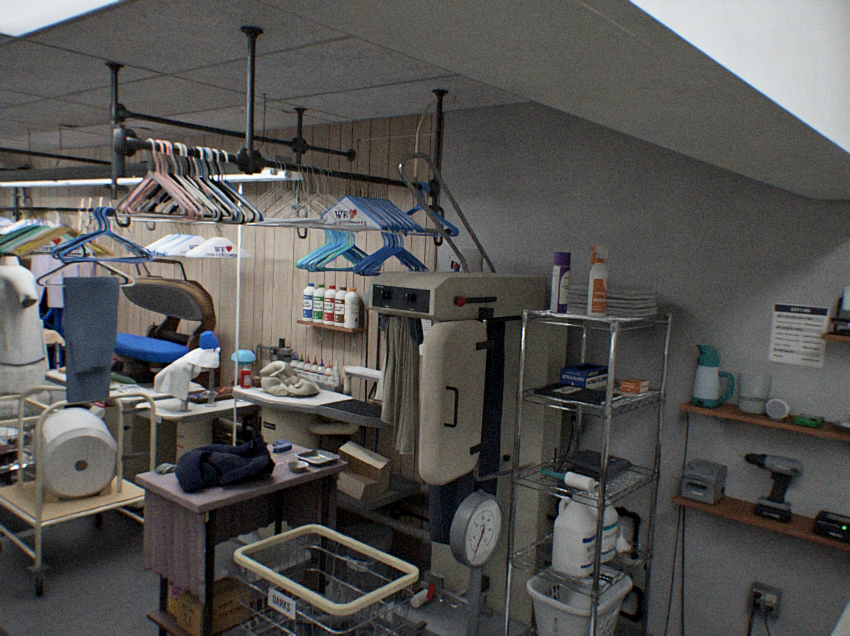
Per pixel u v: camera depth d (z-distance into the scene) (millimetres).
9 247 3437
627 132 1381
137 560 3802
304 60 2833
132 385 4348
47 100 4091
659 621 3111
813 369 2683
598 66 905
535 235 3429
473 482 3076
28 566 3689
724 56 875
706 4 812
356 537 3650
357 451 3636
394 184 3075
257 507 3330
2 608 3282
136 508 4122
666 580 3082
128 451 4660
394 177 4004
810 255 2674
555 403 3218
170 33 2561
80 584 3525
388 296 2765
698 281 2940
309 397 3938
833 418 2648
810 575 2721
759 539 2832
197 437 4174
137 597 3423
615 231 3165
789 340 2728
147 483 2822
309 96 3537
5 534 4040
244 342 4977
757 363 2807
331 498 3216
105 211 3161
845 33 1362
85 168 4694
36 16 2461
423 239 3885
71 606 3320
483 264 3634
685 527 3019
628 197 3120
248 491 2761
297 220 2599
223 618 2812
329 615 2387
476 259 3436
